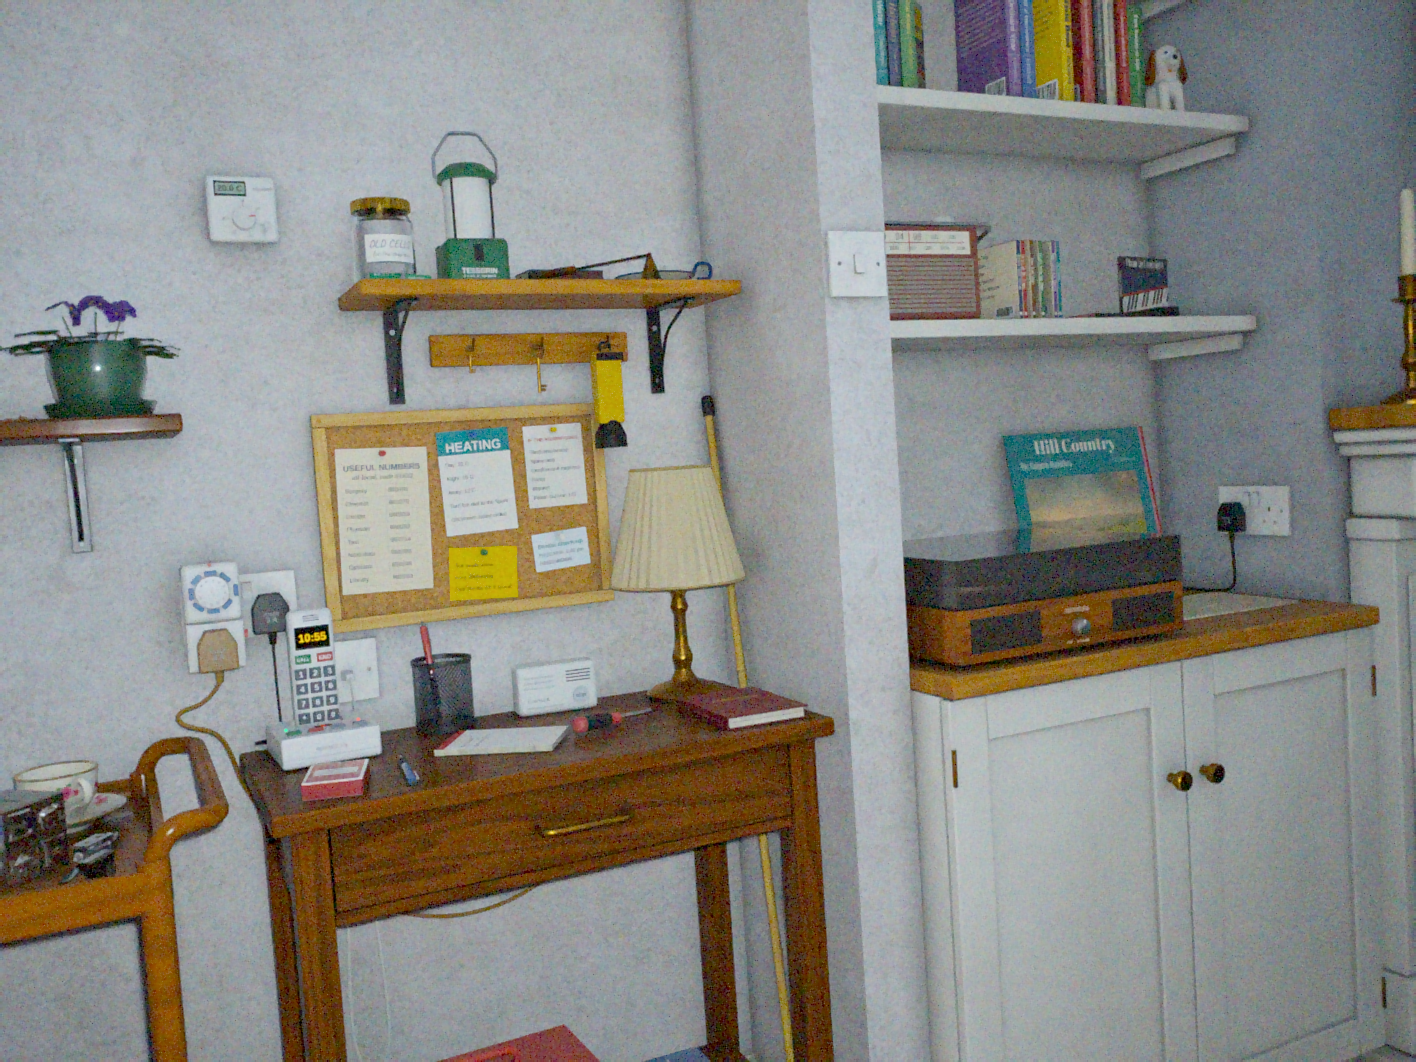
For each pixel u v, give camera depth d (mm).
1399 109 2108
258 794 1412
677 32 1907
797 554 1740
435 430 1747
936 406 2139
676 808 1531
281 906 1604
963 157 2151
